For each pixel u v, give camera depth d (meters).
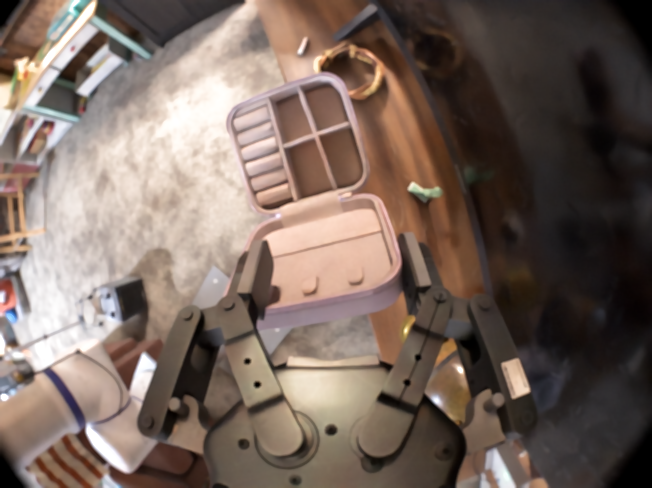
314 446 0.058
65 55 0.611
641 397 0.053
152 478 0.749
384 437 0.052
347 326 1.101
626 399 0.070
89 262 1.241
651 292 0.064
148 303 1.206
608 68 0.057
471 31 0.173
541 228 0.199
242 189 1.085
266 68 1.015
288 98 0.197
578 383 0.146
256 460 0.055
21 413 0.155
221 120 1.061
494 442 0.053
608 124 0.080
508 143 0.210
